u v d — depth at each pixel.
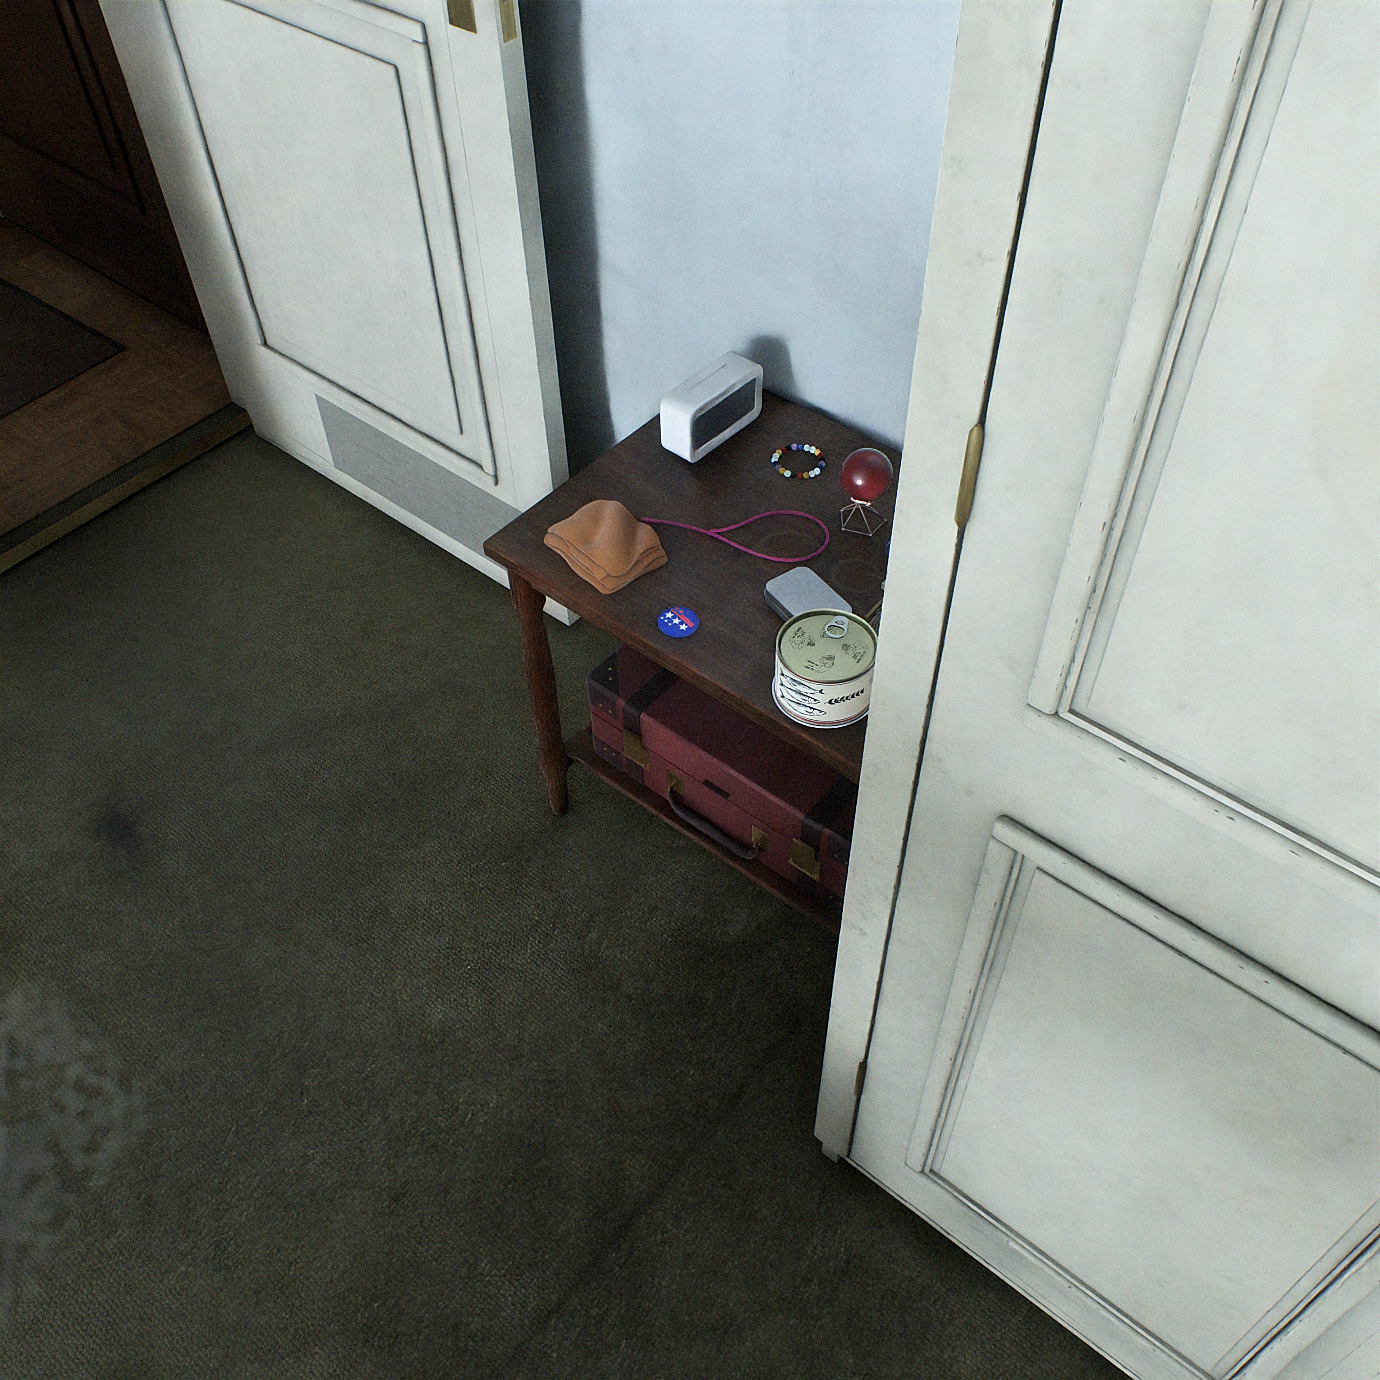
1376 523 0.599
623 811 1.908
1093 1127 1.075
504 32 1.460
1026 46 0.577
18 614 2.201
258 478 2.427
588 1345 1.433
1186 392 0.626
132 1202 1.545
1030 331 0.663
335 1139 1.591
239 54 1.786
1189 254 0.577
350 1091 1.631
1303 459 0.604
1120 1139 1.059
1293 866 0.748
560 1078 1.637
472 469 2.031
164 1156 1.581
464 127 1.584
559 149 1.721
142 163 2.480
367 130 1.700
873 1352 1.423
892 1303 1.455
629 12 1.512
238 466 2.451
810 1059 1.648
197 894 1.827
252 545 2.305
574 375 1.991
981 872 0.954
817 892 1.652
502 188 1.605
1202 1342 1.172
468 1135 1.591
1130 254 0.603
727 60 1.462
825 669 1.294
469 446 2.016
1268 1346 1.090
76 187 2.726
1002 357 0.684
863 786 1.004
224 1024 1.695
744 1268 1.483
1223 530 0.655
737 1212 1.524
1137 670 0.747
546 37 1.619
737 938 1.765
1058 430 0.688
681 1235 1.508
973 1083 1.164
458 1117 1.606
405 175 1.704
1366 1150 0.867
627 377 1.911
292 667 2.109
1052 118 0.589
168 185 2.233
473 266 1.737
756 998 1.705
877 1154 1.403
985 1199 1.288
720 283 1.674
